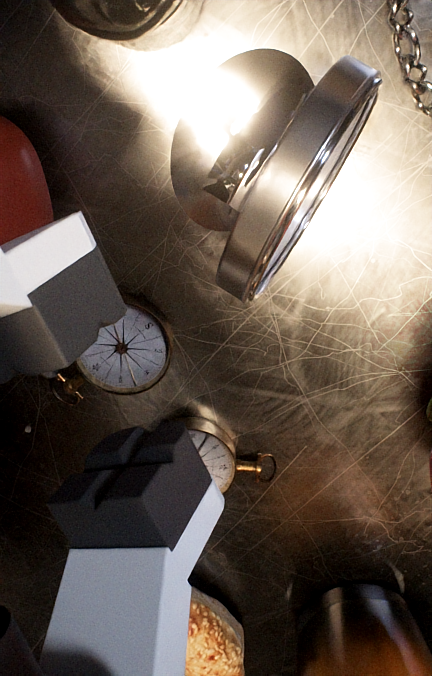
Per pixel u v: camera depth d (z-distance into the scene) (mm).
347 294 236
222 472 261
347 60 149
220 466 260
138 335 236
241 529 281
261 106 208
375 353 246
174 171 217
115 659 72
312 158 138
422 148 214
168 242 228
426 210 223
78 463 267
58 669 76
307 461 266
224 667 275
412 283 234
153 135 213
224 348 245
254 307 238
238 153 125
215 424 258
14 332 69
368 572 292
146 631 72
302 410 256
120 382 244
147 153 216
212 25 199
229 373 250
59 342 68
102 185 220
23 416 258
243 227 147
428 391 253
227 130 211
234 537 283
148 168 218
